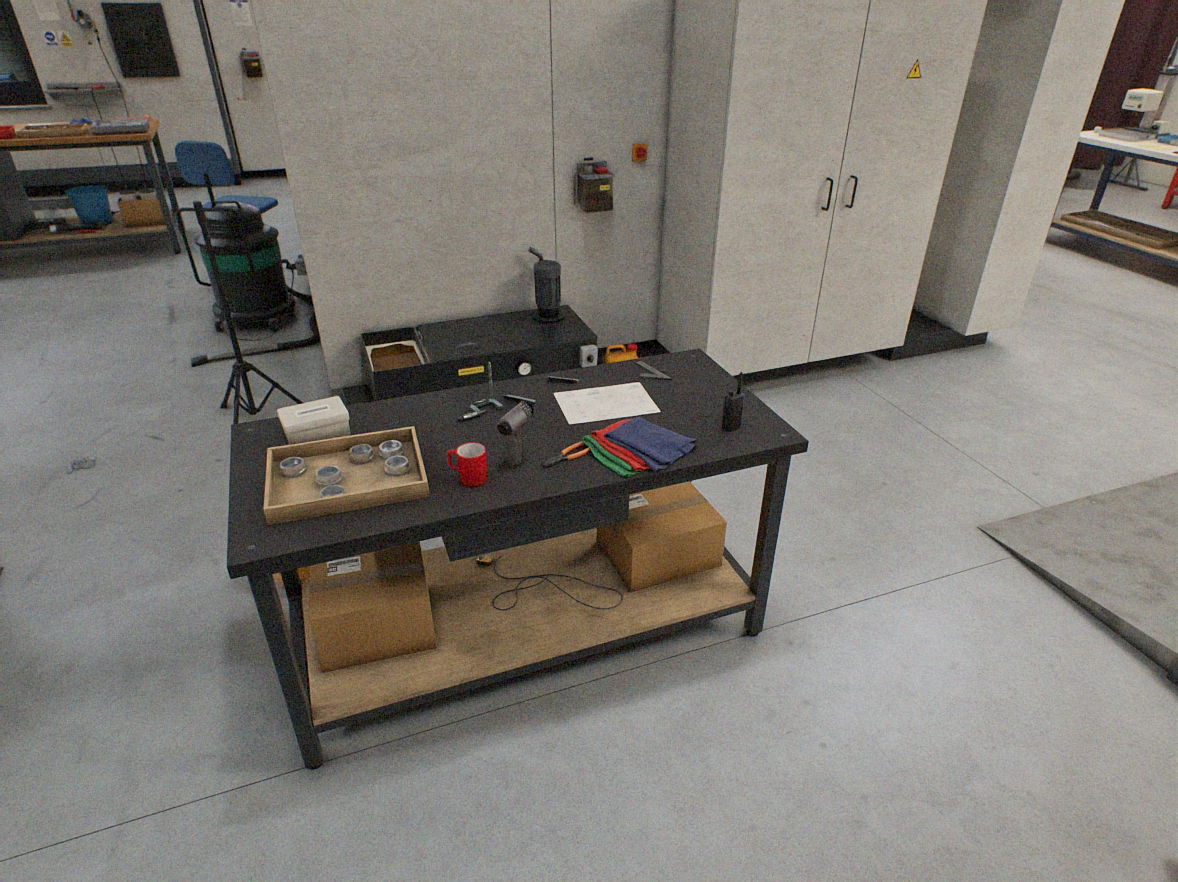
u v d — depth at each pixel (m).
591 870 2.027
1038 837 2.117
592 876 2.014
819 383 4.391
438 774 2.262
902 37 3.501
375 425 2.348
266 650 2.664
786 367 4.564
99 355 4.634
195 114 7.687
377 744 2.347
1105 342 4.885
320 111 3.341
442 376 3.635
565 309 4.135
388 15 3.256
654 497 2.757
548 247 4.024
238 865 2.037
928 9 3.479
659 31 3.684
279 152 8.288
